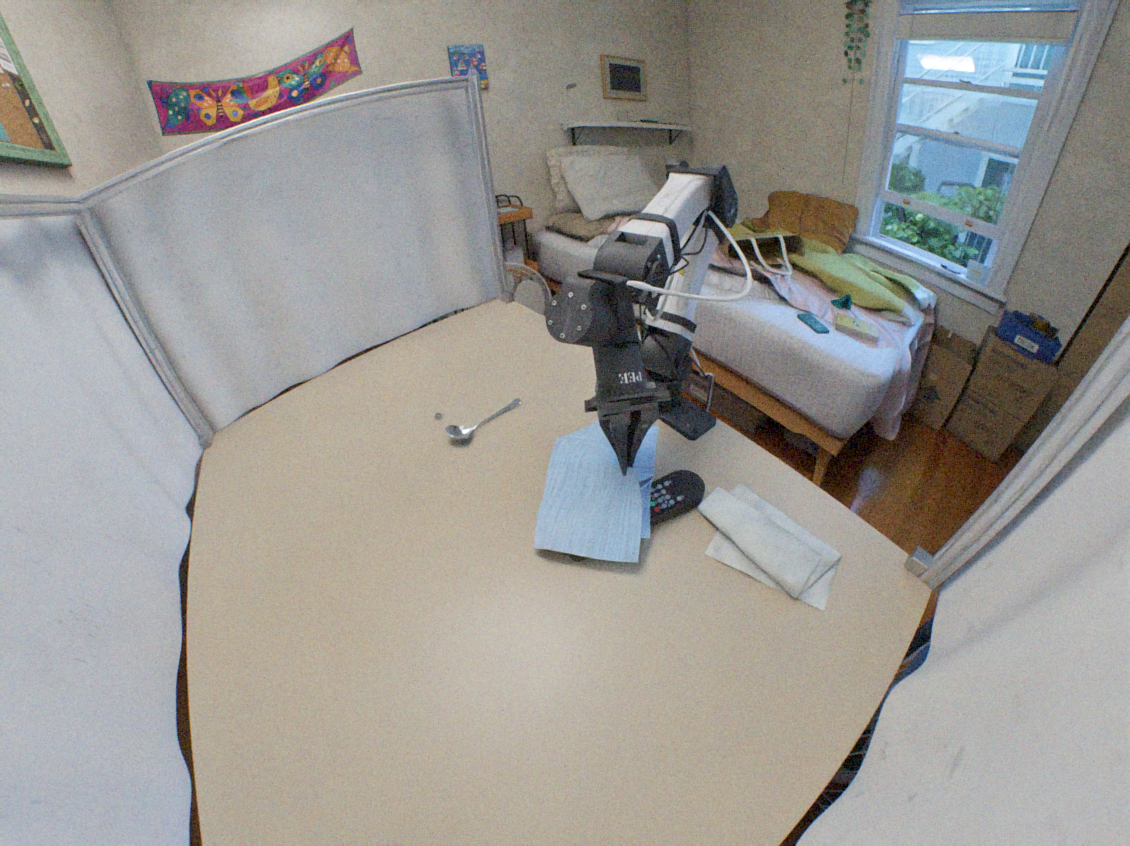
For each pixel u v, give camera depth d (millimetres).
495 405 721
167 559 430
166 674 294
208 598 414
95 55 423
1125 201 501
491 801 253
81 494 278
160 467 513
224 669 333
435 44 1303
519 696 343
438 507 550
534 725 317
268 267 683
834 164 1682
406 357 899
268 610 412
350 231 770
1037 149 705
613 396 423
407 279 934
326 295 824
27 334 226
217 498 581
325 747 282
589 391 729
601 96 1938
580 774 274
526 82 1672
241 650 359
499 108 1704
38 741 102
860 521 446
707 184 451
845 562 405
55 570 198
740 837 200
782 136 1863
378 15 1069
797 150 1837
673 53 1934
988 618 207
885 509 1239
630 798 249
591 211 1979
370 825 222
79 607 211
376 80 1283
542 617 415
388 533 518
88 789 115
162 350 577
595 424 642
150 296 517
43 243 259
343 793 245
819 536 443
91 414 331
